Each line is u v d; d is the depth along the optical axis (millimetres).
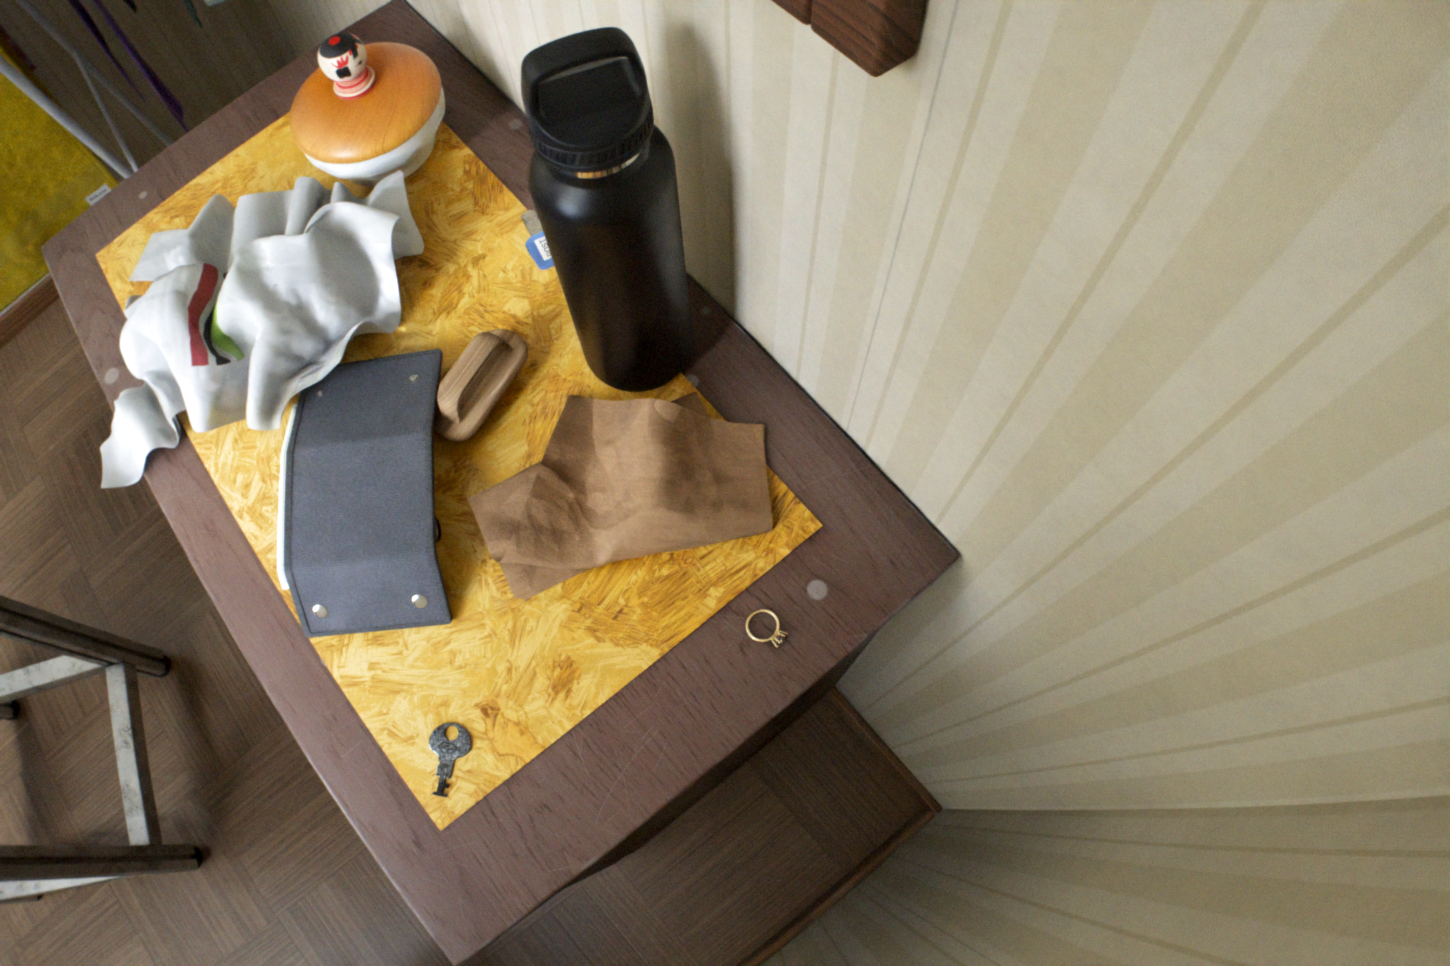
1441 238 176
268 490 588
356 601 543
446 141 681
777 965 1070
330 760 531
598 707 540
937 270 381
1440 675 261
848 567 566
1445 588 239
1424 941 232
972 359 406
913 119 322
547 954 1210
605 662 548
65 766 1293
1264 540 308
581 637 553
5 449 1486
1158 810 559
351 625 549
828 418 599
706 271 611
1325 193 198
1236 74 198
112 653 1188
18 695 1214
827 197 414
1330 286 215
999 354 384
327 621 547
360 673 547
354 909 1229
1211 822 470
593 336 534
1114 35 221
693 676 546
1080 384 348
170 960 1195
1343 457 249
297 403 579
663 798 522
